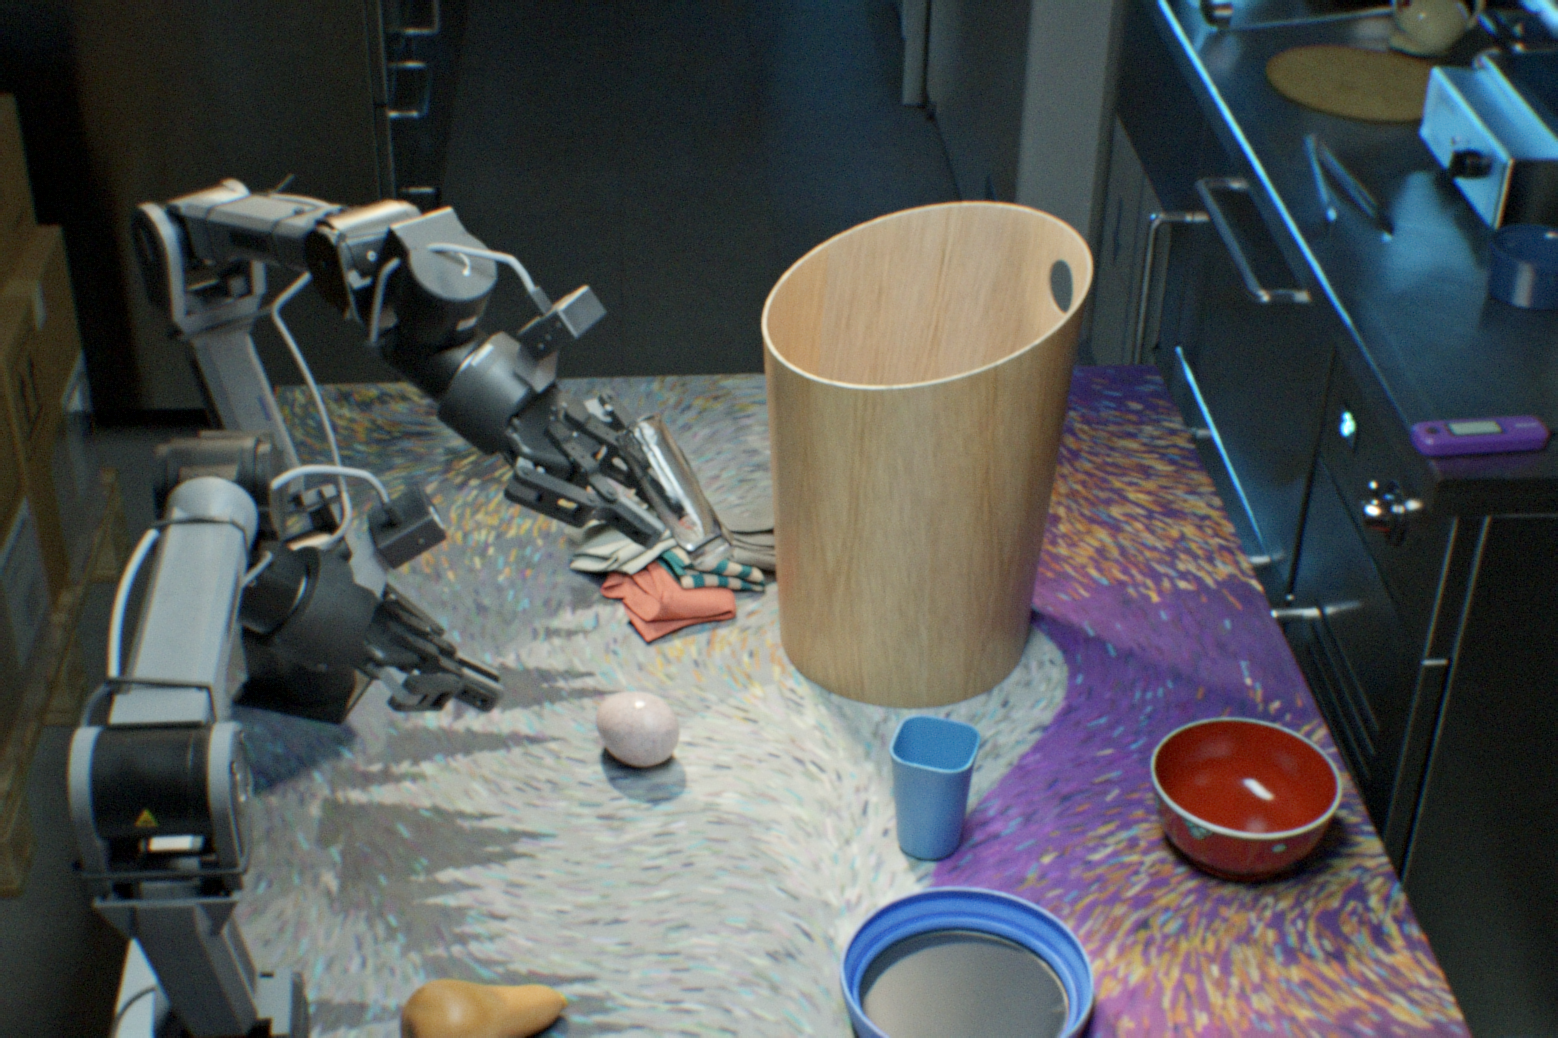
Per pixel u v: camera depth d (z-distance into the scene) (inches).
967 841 70.43
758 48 207.88
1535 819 88.51
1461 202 98.57
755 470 88.38
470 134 189.83
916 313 77.78
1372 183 99.97
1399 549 86.18
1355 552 91.50
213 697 48.75
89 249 132.86
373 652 59.17
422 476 87.33
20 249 120.95
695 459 88.94
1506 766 86.86
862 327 77.71
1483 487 79.53
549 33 209.60
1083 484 88.19
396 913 67.00
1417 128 105.31
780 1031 63.46
